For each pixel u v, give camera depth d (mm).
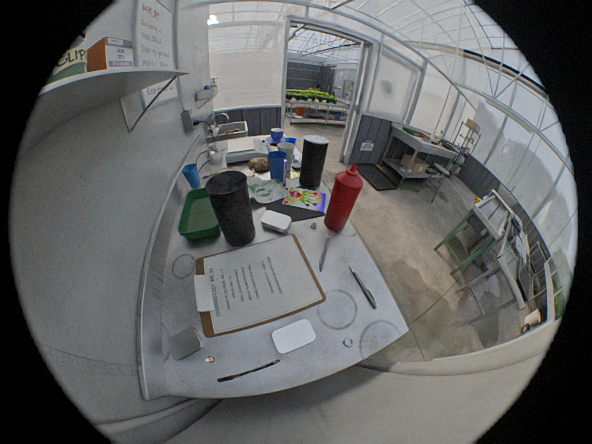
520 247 573
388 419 96
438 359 211
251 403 299
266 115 1782
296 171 761
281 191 638
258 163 728
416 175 2489
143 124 314
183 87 581
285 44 1108
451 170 3122
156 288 313
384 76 1589
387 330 316
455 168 3320
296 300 367
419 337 931
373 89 1745
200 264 407
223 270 403
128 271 242
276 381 239
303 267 429
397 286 1283
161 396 136
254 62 1239
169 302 322
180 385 188
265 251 455
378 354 888
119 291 195
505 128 1337
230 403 297
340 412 173
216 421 169
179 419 134
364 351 285
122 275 218
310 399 277
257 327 319
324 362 272
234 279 390
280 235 501
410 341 922
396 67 1453
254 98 1592
